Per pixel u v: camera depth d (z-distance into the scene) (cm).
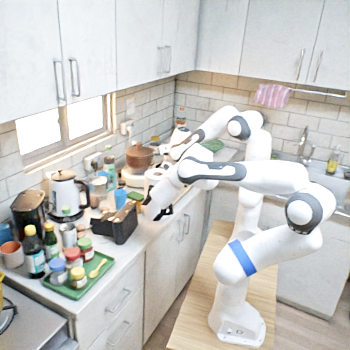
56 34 110.5
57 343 115.2
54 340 113.2
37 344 107.3
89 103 190.9
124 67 147.9
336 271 199.5
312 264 205.3
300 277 212.7
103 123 205.5
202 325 131.1
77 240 147.5
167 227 167.5
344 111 215.6
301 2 177.8
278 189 101.3
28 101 107.5
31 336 109.7
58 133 180.9
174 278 204.5
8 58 97.4
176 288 213.3
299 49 186.6
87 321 125.5
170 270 194.2
